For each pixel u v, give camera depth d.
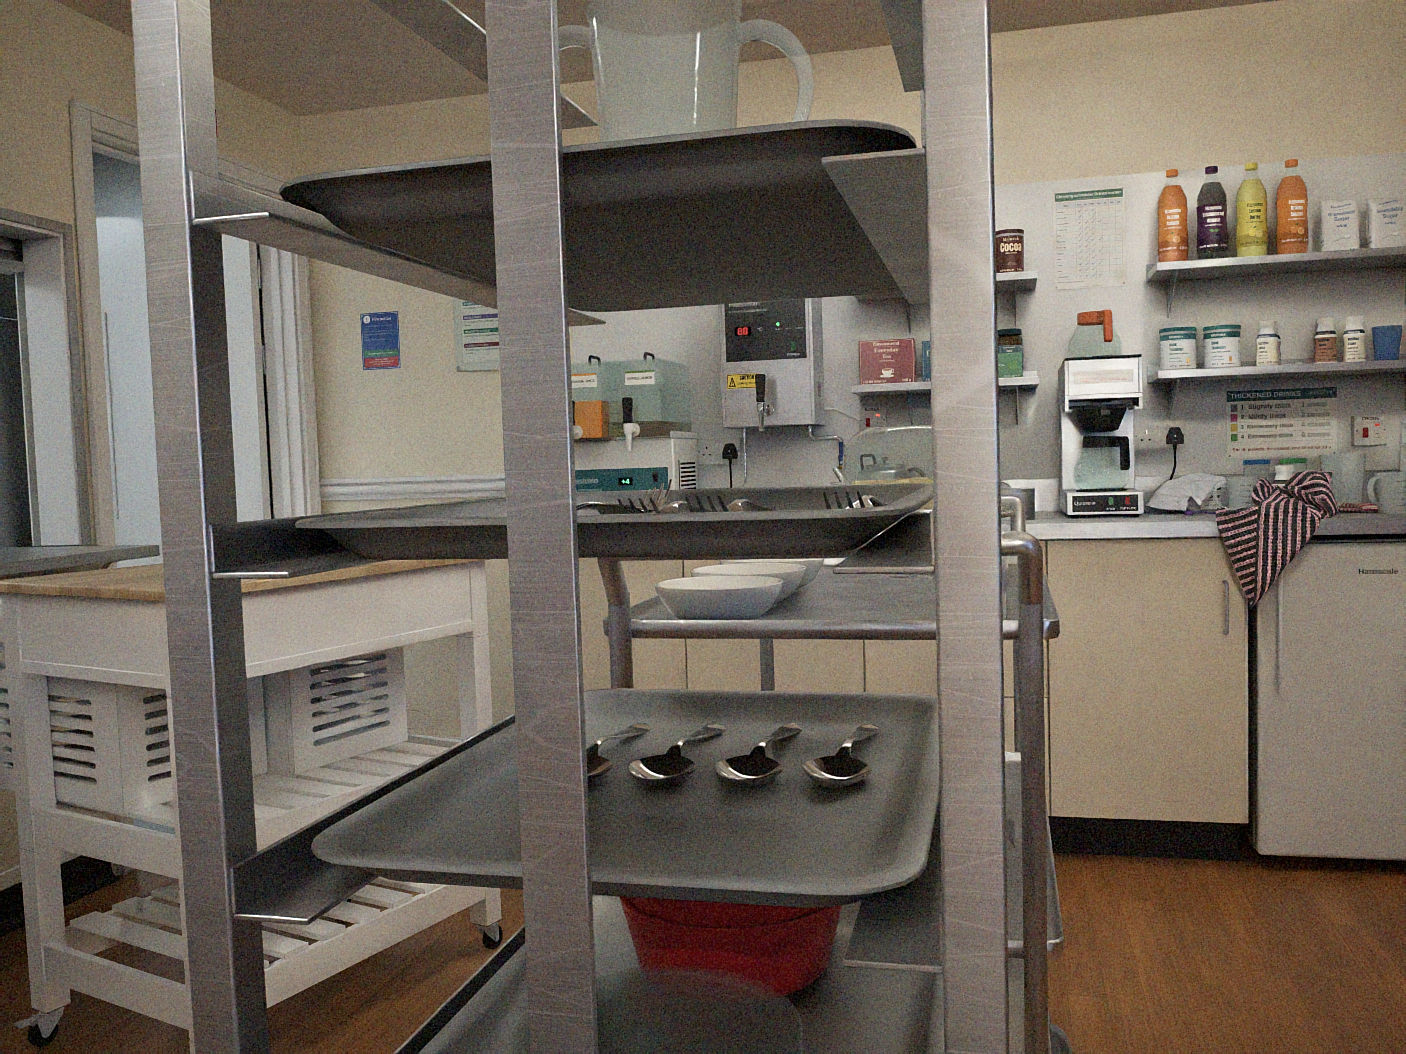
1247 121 3.409
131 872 3.263
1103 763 3.054
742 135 0.488
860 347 3.548
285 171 4.080
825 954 0.793
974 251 0.442
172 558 0.539
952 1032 0.464
